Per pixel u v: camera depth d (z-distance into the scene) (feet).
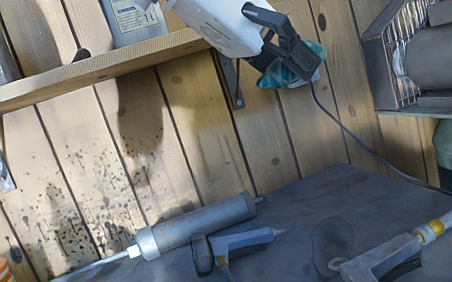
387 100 2.312
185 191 2.583
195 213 2.195
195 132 2.545
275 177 2.773
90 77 1.857
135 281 1.941
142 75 2.395
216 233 2.243
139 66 2.158
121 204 2.460
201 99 2.527
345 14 2.766
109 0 1.815
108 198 2.429
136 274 2.021
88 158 2.359
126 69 2.077
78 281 2.153
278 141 2.741
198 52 2.478
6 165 2.206
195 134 2.547
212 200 2.647
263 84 1.208
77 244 2.411
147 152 2.471
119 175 2.431
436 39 1.927
